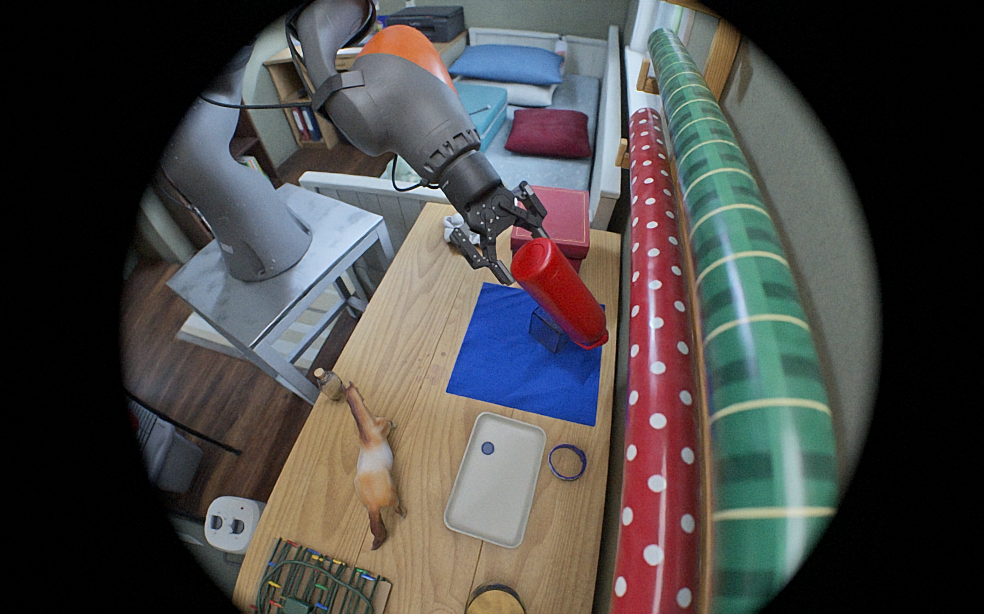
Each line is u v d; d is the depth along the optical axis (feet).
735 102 1.113
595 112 5.998
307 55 1.130
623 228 3.034
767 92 0.876
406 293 2.524
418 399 2.065
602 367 2.204
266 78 6.762
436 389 2.103
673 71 0.985
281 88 7.184
